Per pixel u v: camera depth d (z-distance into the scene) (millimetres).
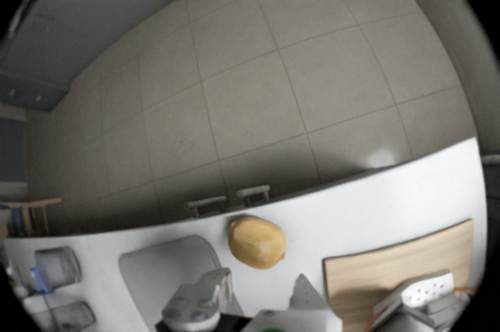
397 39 847
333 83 954
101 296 344
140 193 1282
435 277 154
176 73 1243
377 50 884
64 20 1002
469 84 645
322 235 223
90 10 1048
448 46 705
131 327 314
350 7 929
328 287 207
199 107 1173
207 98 1160
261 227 212
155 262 291
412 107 823
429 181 187
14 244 633
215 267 259
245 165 1070
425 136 797
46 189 1813
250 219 219
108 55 1511
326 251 220
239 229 212
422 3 741
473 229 157
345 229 216
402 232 193
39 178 1906
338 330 66
